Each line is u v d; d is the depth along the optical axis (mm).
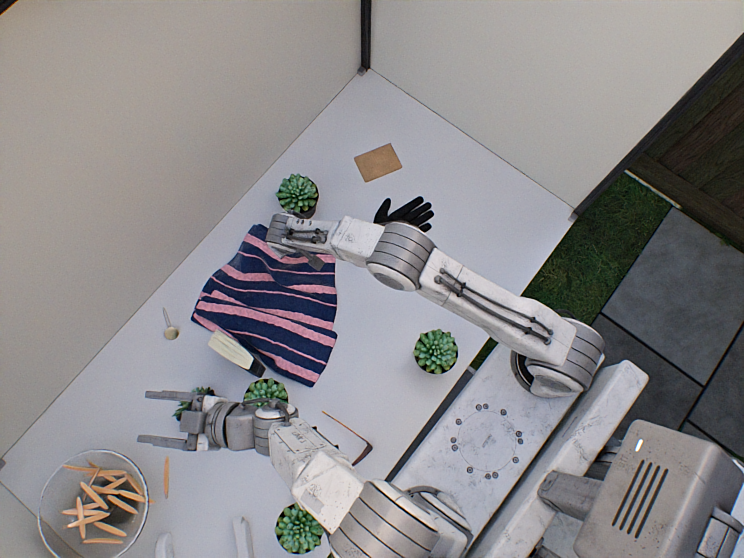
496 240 1484
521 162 1501
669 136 2086
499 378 1015
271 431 738
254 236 1386
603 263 2269
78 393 1363
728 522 479
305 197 1389
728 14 826
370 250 848
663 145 2140
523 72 1217
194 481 1311
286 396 1274
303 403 1363
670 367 2157
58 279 1071
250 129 1317
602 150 1251
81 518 1213
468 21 1202
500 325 850
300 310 1417
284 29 1170
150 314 1418
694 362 2163
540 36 1103
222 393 1367
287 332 1380
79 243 1055
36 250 968
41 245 971
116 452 1207
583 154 1305
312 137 1560
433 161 1544
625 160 1197
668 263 2272
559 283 2244
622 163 1211
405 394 1372
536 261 1469
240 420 796
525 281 1454
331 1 1253
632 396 931
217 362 1387
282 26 1157
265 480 1314
